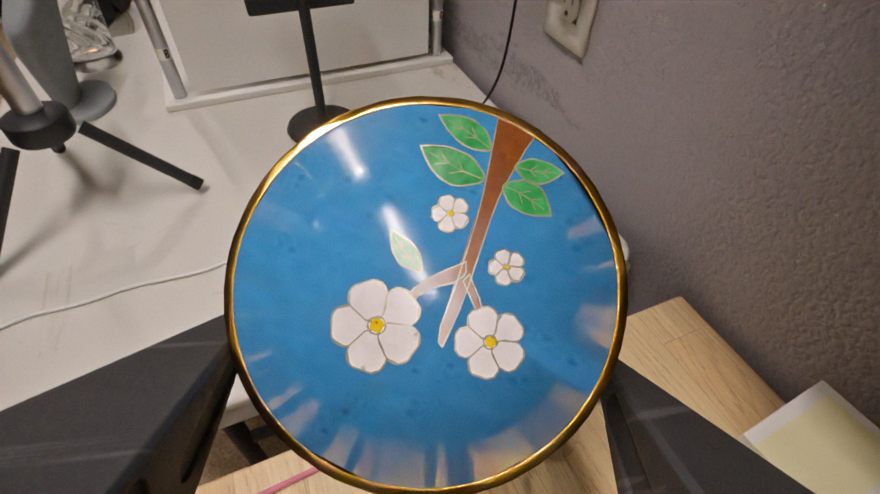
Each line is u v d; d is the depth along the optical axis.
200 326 0.091
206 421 0.082
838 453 0.264
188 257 0.438
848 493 0.250
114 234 0.455
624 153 0.457
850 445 0.267
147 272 0.425
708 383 0.367
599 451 0.329
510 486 0.312
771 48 0.307
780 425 0.275
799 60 0.294
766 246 0.349
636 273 0.490
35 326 0.383
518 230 0.089
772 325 0.363
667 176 0.416
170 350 0.082
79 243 0.446
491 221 0.090
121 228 0.461
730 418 0.348
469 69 0.707
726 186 0.366
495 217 0.090
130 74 0.666
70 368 0.359
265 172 0.527
